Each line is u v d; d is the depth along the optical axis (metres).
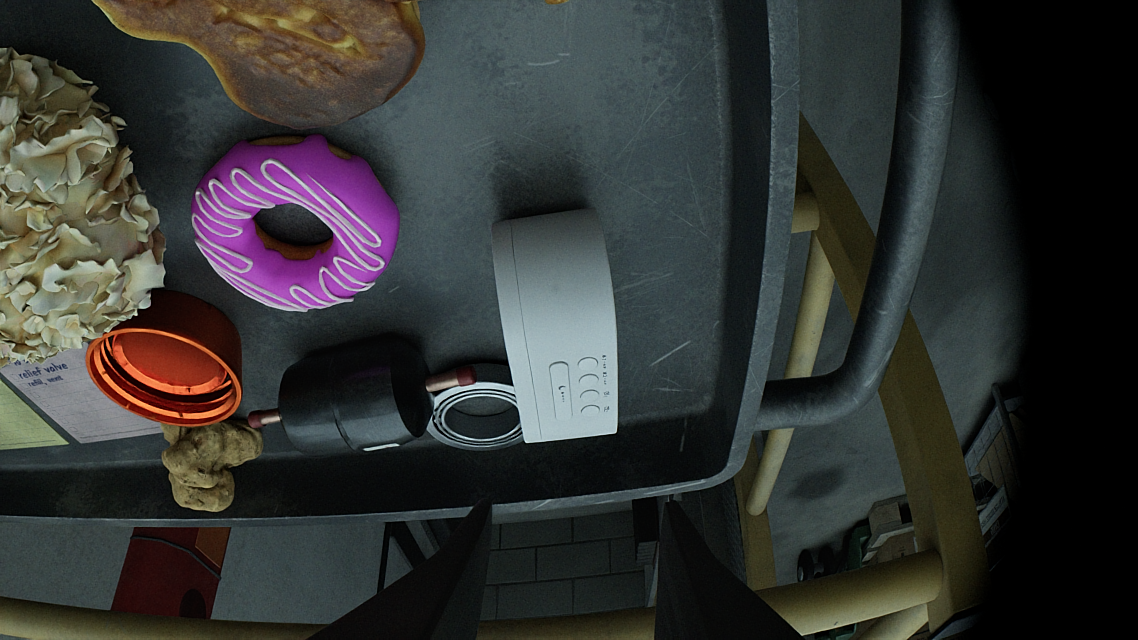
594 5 0.246
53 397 0.566
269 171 0.313
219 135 0.343
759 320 0.282
